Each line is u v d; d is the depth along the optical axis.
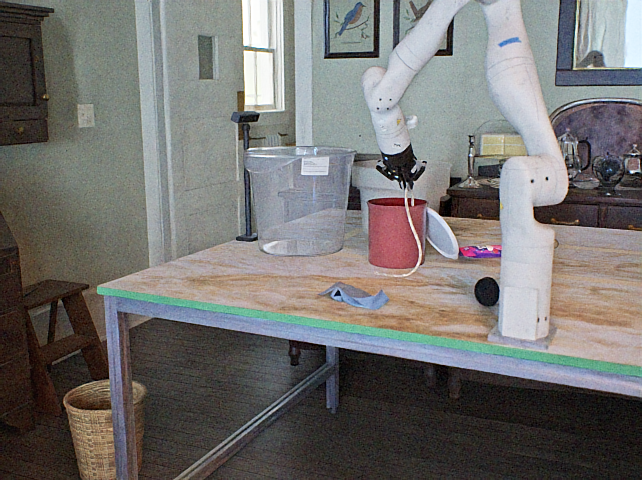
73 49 3.581
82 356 3.670
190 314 1.659
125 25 3.925
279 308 1.559
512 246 1.305
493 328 1.420
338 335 1.484
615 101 3.116
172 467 2.579
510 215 1.300
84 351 3.344
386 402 3.106
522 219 1.277
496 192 2.866
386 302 1.551
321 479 2.493
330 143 3.692
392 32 3.456
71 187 3.641
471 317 1.489
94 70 3.729
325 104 3.662
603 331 1.398
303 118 3.706
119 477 1.852
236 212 4.838
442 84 3.408
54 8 3.445
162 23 3.971
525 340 1.314
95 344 3.308
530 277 1.299
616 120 3.121
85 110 3.684
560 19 3.119
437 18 1.429
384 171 1.783
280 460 2.623
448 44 3.348
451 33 3.325
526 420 2.929
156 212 4.189
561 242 2.215
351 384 3.299
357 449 2.700
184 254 4.317
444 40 3.359
